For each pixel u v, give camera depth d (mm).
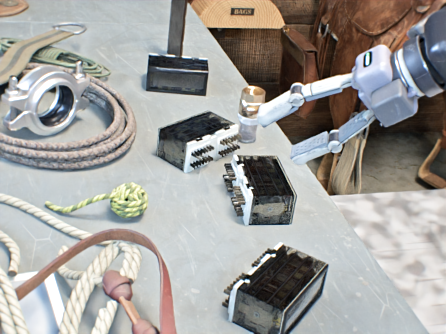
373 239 1079
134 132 972
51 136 974
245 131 1013
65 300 700
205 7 2320
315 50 2548
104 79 1151
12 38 1198
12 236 777
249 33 2897
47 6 1415
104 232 698
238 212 839
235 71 1240
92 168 915
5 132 969
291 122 3156
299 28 2945
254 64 2970
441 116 3363
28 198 842
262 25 2394
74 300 653
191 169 937
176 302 716
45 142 891
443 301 972
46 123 969
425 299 971
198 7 2357
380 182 2934
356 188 2560
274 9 2378
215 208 868
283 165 977
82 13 1404
